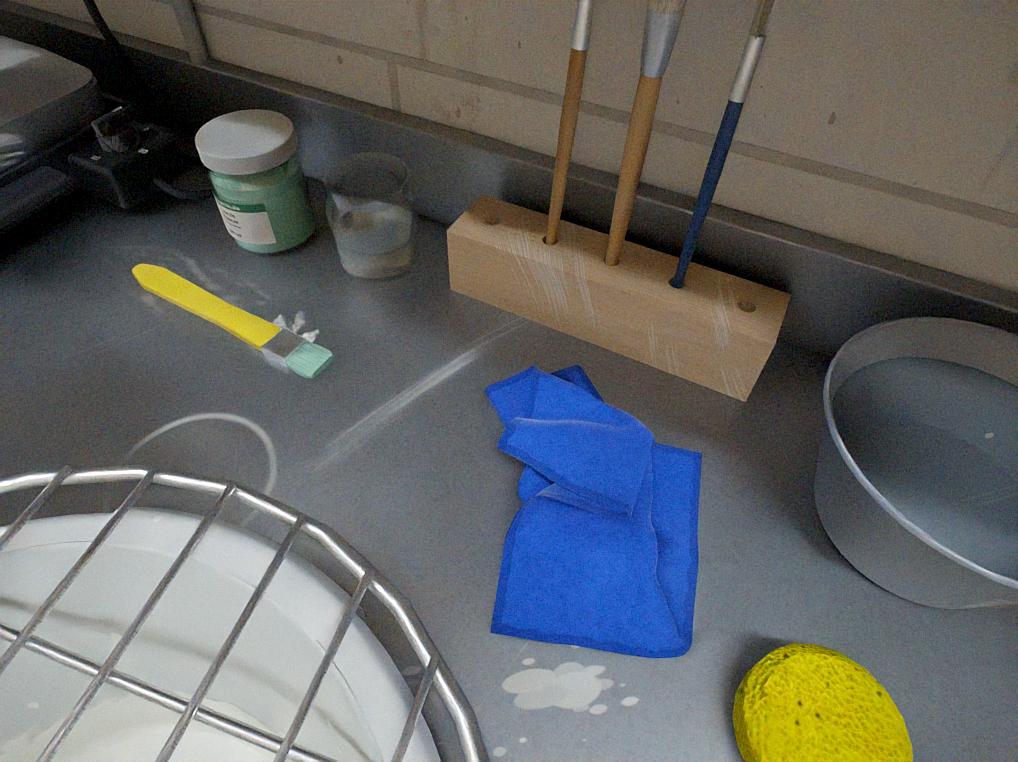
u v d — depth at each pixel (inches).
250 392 16.09
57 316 17.80
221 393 16.06
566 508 13.81
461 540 13.53
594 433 14.43
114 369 16.54
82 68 20.30
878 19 12.17
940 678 11.81
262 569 8.24
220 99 21.89
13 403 15.77
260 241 18.93
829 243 15.32
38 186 18.43
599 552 12.78
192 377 16.40
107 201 20.37
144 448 14.95
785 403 16.06
